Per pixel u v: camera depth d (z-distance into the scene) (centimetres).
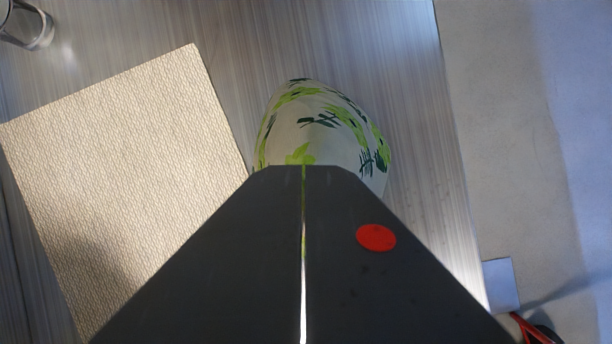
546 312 121.7
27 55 38.1
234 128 37.5
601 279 120.9
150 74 37.4
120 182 37.7
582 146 120.4
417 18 36.8
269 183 9.3
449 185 36.9
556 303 121.5
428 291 6.1
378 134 31.9
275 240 7.3
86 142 37.7
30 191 38.0
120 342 5.2
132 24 37.7
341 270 6.5
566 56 120.1
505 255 121.8
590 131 120.3
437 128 36.9
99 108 37.6
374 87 37.0
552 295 121.5
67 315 38.4
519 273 121.7
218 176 37.3
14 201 38.4
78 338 38.4
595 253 120.8
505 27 120.6
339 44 37.0
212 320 5.5
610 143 120.1
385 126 37.0
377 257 6.8
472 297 6.0
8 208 38.4
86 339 38.0
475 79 121.1
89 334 38.0
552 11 120.0
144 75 37.4
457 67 121.3
